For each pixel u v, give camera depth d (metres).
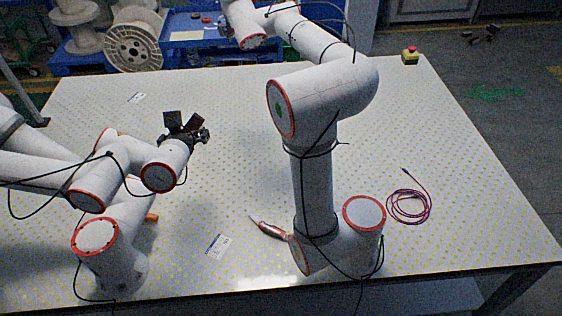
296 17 0.885
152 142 1.444
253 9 0.931
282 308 1.472
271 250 1.089
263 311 1.465
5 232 1.157
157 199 1.238
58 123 1.543
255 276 1.031
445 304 1.468
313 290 1.068
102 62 3.105
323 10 2.844
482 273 1.086
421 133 1.445
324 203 0.780
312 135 0.653
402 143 1.407
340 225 0.900
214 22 2.164
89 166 0.708
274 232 1.110
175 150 0.829
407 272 1.029
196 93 1.676
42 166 0.700
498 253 1.065
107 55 2.431
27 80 3.156
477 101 2.798
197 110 1.585
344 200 1.216
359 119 1.516
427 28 3.672
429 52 3.337
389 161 1.340
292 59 2.684
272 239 1.116
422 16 3.619
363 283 1.039
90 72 3.226
